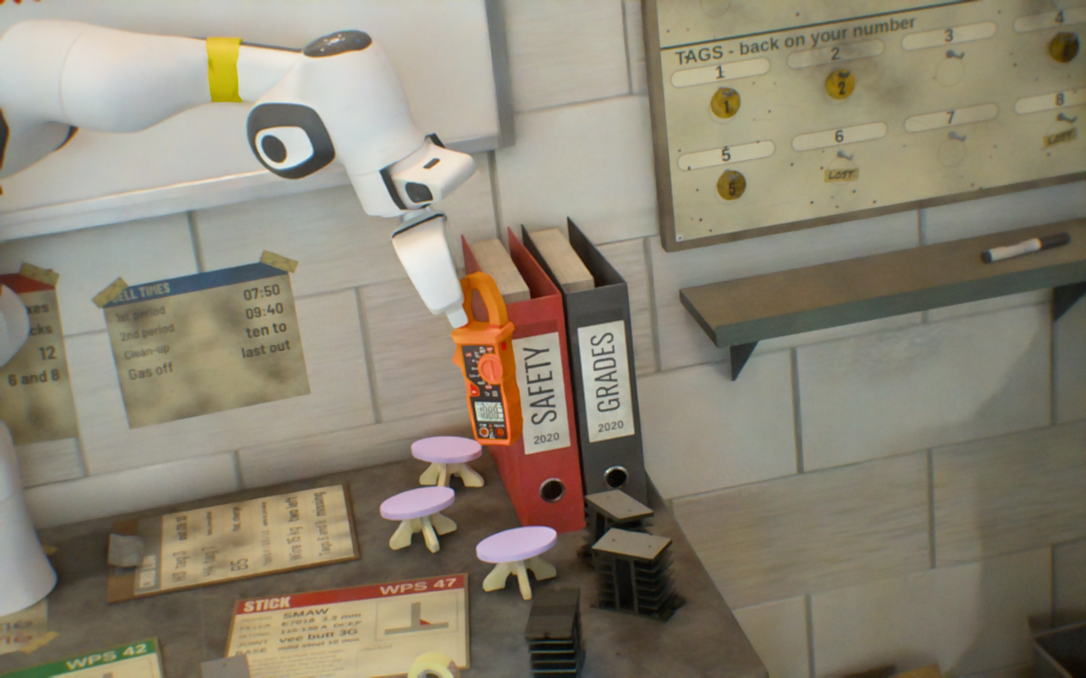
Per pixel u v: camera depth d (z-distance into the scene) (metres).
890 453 2.877
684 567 2.333
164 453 2.637
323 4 2.452
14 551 2.398
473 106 2.541
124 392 2.590
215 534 2.536
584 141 2.603
